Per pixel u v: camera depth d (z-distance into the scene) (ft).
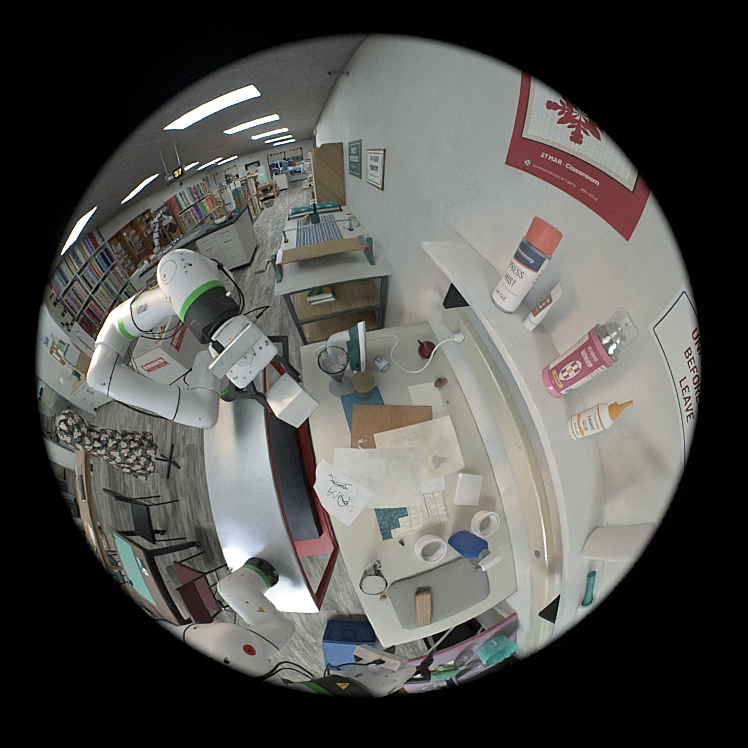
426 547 1.466
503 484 1.678
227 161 16.185
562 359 0.704
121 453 1.789
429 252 1.455
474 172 1.022
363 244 3.554
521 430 1.354
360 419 2.191
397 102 1.032
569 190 0.389
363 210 4.576
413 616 0.897
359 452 1.998
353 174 4.212
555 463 0.619
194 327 0.757
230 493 1.807
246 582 0.862
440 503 1.723
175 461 3.957
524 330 1.025
